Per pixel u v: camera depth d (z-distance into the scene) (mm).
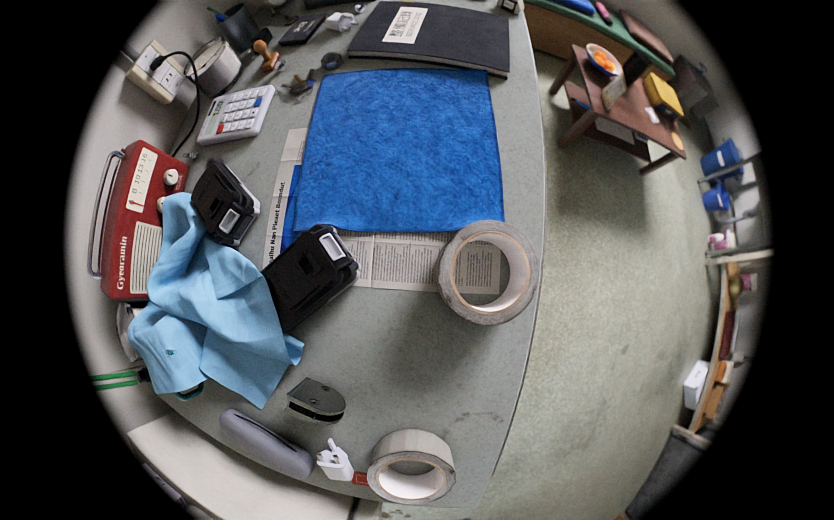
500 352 265
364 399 257
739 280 663
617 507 700
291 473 203
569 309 965
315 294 232
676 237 1007
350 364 264
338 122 303
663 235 1009
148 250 224
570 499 777
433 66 320
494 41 311
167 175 242
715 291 945
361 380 261
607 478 785
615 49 869
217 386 254
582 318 958
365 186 290
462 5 350
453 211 285
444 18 320
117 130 166
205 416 243
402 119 303
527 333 267
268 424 248
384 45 308
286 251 237
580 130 883
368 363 264
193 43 255
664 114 720
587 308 964
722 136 874
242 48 333
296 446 231
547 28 947
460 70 315
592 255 998
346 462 221
